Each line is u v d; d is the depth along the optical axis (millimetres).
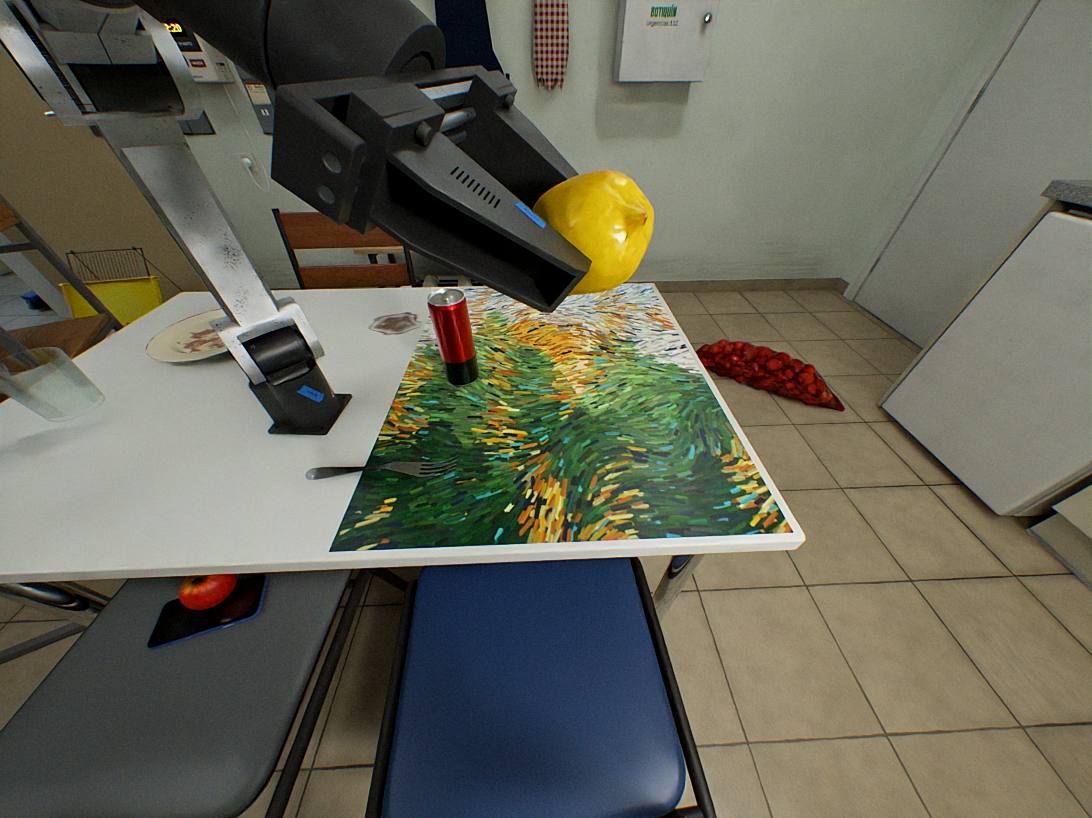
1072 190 1008
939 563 1119
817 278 2503
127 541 410
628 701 507
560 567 646
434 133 122
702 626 992
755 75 1769
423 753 468
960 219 1795
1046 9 1476
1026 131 1546
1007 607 1026
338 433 534
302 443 519
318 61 120
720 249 2345
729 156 1995
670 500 446
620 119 1864
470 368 591
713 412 563
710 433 530
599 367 651
